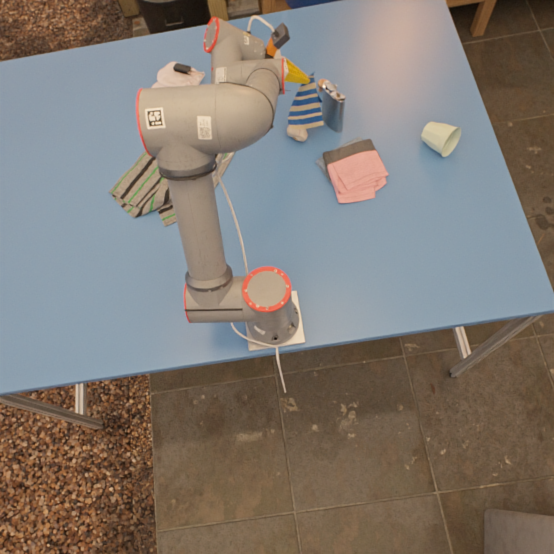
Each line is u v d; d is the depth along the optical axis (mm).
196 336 1273
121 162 1492
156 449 2012
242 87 795
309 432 1979
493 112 2433
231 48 1105
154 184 1434
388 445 1934
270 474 1937
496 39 2592
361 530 1837
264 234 1359
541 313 1223
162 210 1413
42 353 1297
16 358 1299
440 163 1385
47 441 2065
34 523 1960
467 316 1224
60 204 1459
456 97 1460
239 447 1984
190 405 2063
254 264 1330
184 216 923
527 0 2667
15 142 1558
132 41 1666
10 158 1538
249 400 2047
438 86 1480
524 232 1288
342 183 1372
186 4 2270
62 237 1417
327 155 1392
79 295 1346
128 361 1266
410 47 1543
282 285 1057
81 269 1374
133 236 1396
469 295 1243
